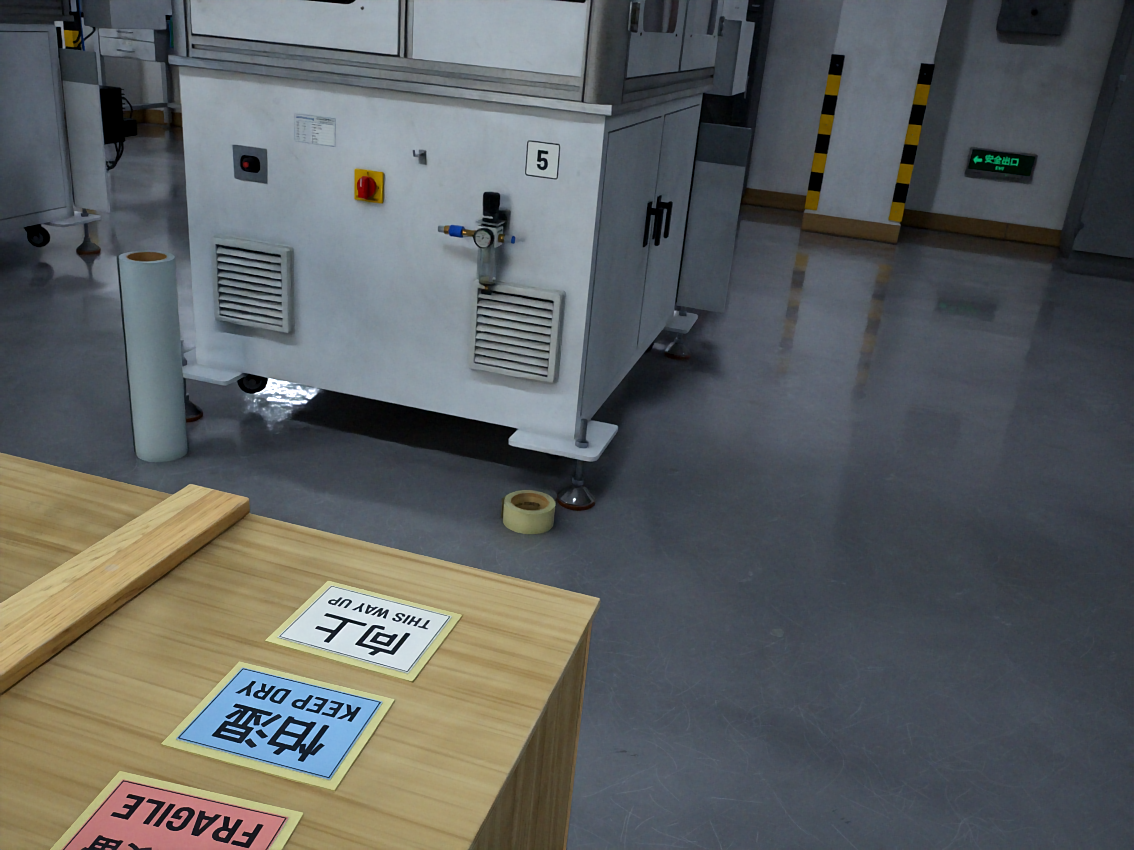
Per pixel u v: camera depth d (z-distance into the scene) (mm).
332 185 2120
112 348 2817
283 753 583
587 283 2027
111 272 3526
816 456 2537
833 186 5329
